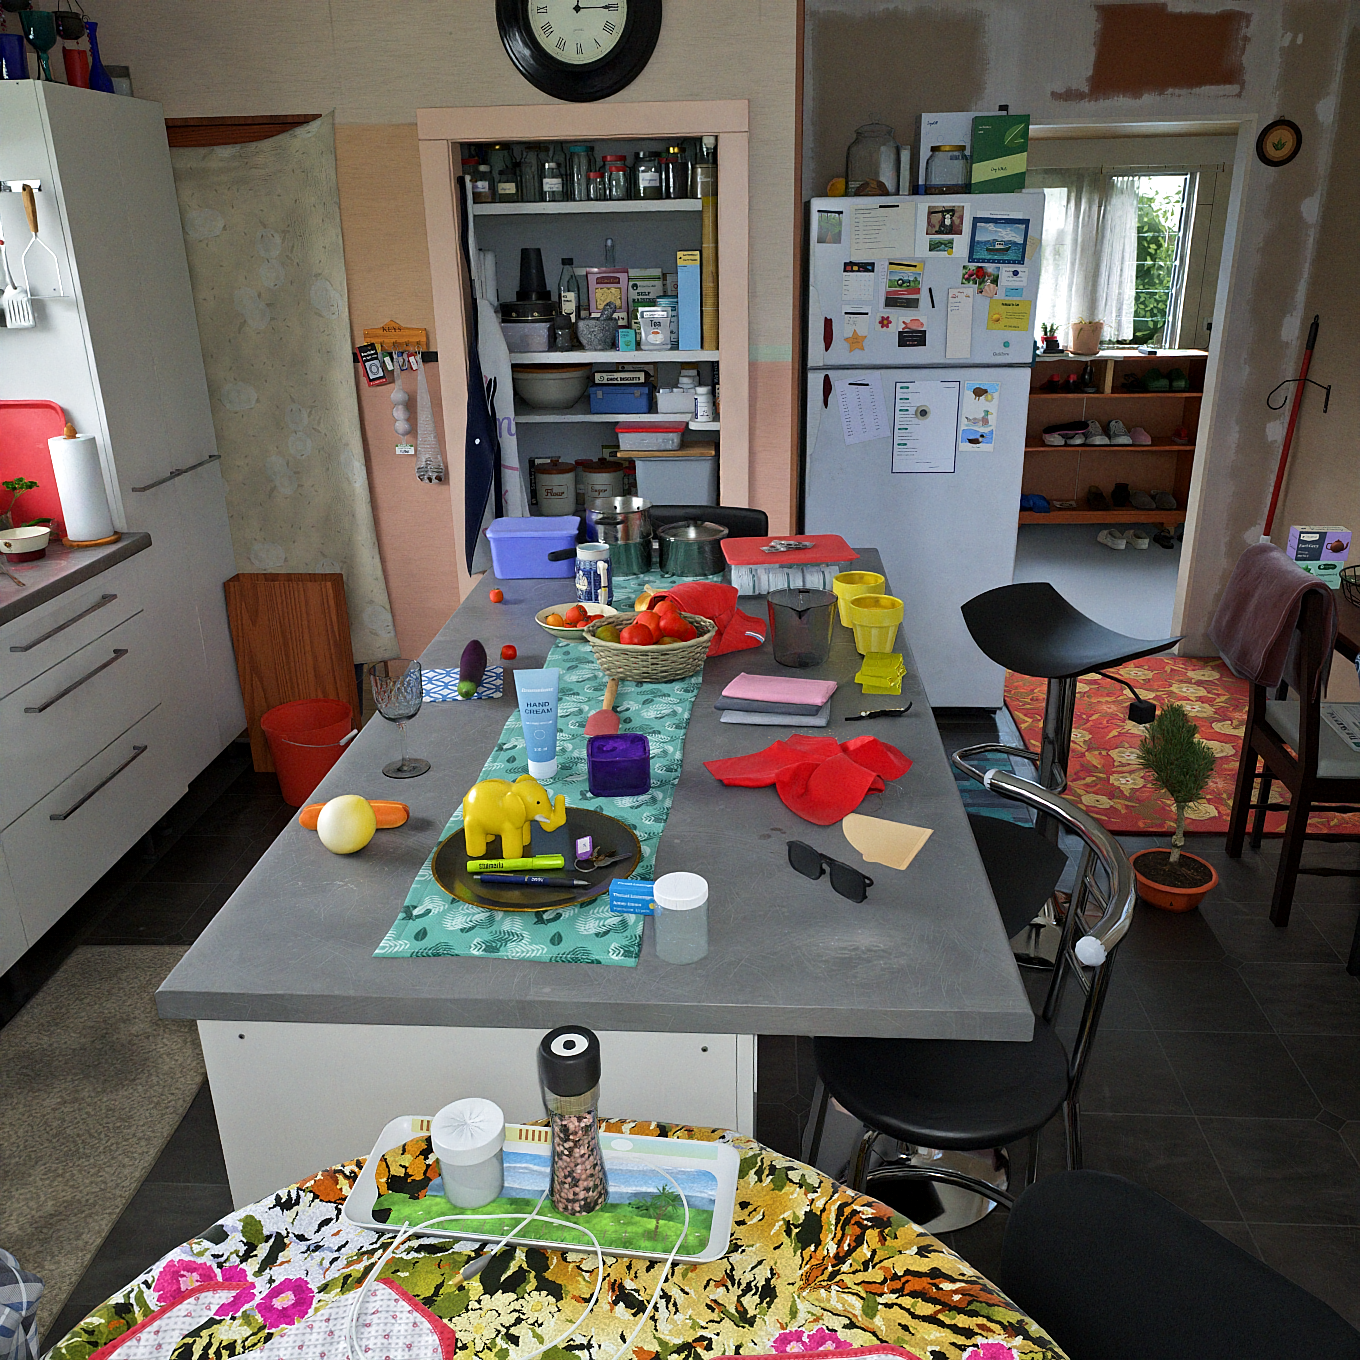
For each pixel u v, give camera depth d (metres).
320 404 3.615
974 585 4.029
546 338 3.876
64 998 2.785
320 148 3.356
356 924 1.412
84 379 3.024
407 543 3.763
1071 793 3.660
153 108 3.286
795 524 3.660
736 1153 1.231
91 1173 2.266
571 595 2.635
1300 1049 2.541
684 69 3.225
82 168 2.946
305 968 1.331
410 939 1.379
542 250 4.179
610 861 1.518
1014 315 3.708
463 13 3.212
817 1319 1.070
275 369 3.596
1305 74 4.021
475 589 2.692
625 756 1.837
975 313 3.714
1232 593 2.950
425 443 3.596
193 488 3.529
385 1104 1.366
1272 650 2.752
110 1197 2.209
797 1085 2.466
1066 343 6.535
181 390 3.453
